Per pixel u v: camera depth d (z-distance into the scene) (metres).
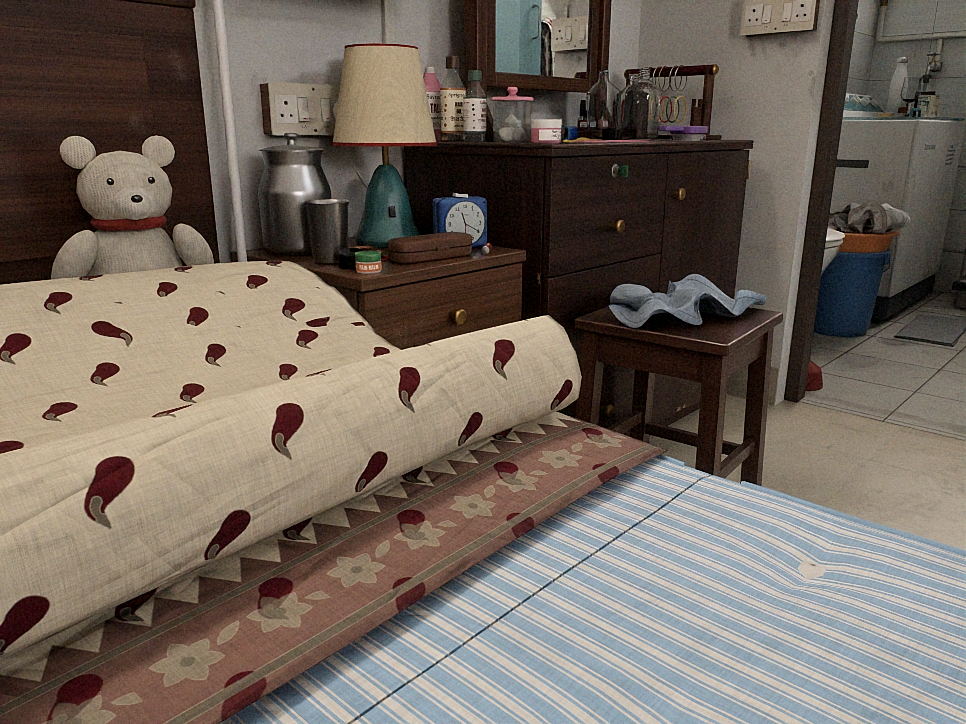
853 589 0.505
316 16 1.422
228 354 0.806
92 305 0.783
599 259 1.548
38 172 1.085
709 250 1.908
